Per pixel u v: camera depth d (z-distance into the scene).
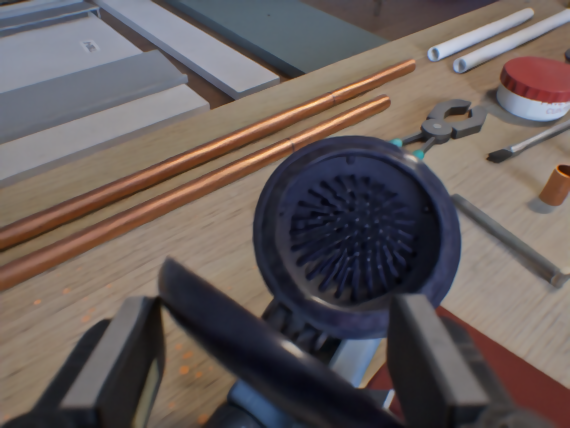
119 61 0.609
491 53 0.502
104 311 0.265
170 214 0.325
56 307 0.267
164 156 0.375
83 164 0.365
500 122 0.420
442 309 0.259
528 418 0.066
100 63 0.638
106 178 0.353
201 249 0.301
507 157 0.374
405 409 0.096
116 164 0.366
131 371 0.085
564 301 0.275
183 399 0.228
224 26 0.736
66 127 0.521
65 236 0.308
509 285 0.283
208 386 0.233
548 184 0.333
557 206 0.337
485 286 0.282
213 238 0.308
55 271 0.286
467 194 0.345
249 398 0.205
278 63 0.662
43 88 0.556
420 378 0.086
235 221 0.321
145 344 0.094
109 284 0.279
